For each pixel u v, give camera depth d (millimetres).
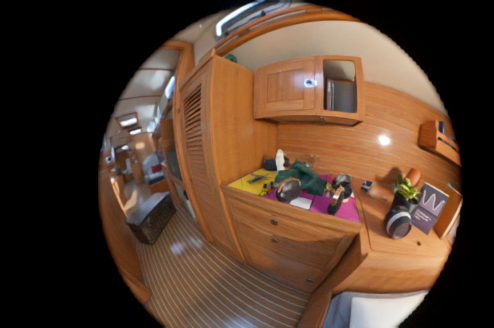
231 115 463
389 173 597
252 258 720
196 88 353
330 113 421
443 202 116
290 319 418
